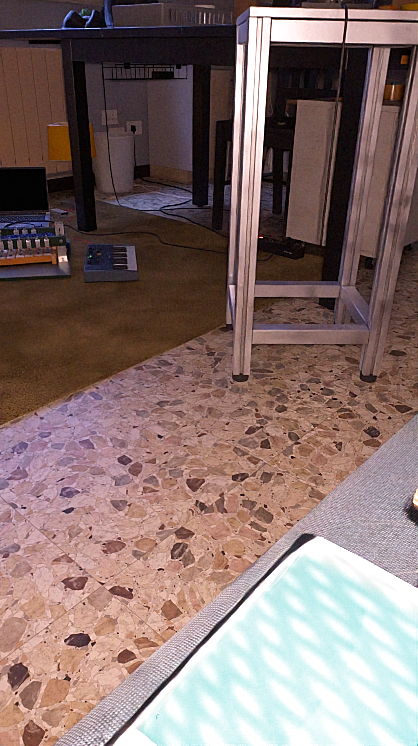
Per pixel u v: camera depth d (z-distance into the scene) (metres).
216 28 1.694
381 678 0.213
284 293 1.594
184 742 0.195
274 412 1.265
